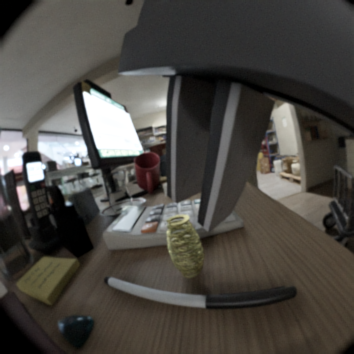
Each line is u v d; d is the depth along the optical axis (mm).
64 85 2037
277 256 98
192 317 62
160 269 117
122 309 68
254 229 152
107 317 57
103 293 82
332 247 75
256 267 95
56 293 61
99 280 99
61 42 946
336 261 59
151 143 6601
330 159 2133
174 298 73
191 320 60
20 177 702
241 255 116
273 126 4735
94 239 191
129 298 80
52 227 168
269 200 219
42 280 65
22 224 174
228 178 52
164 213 211
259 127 52
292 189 2588
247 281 84
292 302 51
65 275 87
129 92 3751
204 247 143
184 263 95
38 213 152
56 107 2253
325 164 2152
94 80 2115
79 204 260
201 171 82
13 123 1732
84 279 96
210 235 158
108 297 78
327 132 2070
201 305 67
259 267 94
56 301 54
